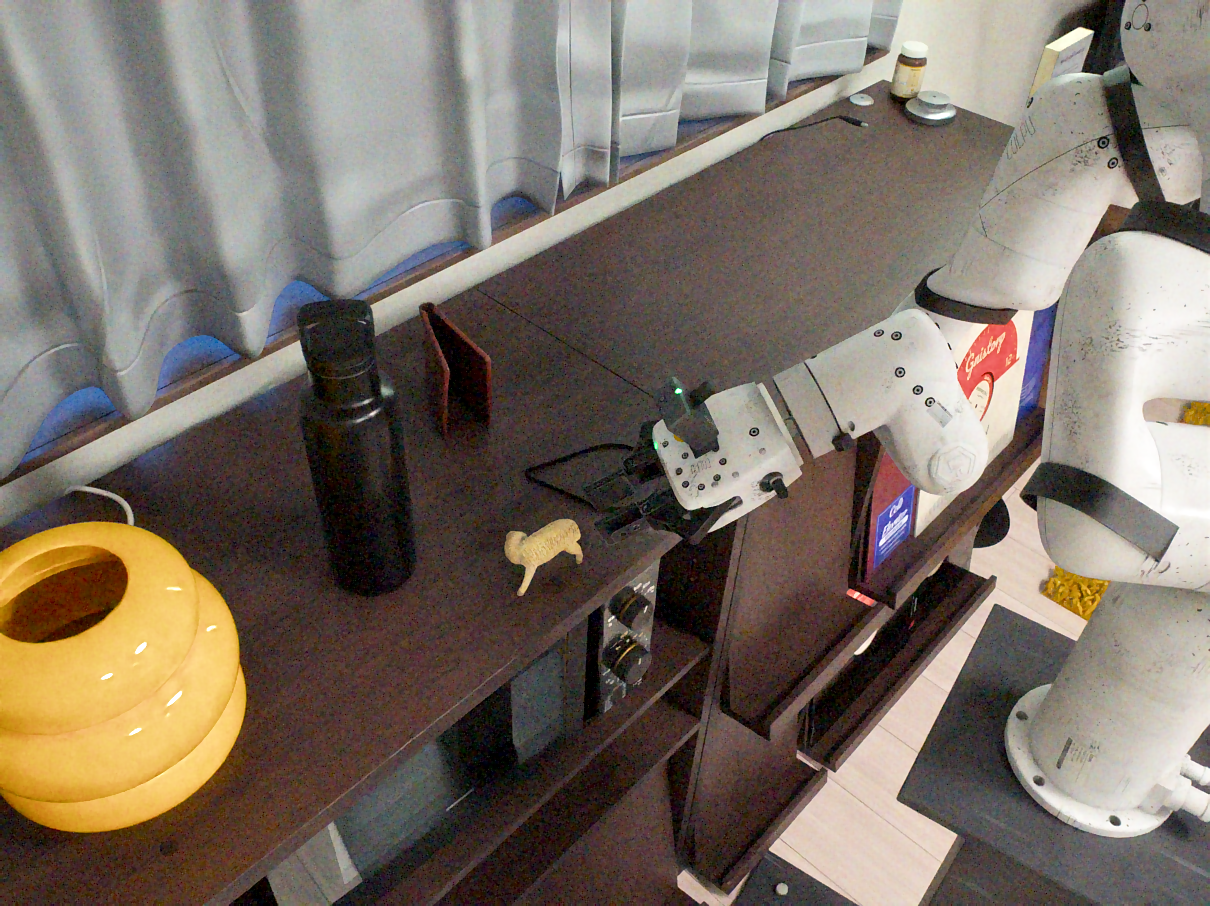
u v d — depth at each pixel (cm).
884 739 181.1
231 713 70.5
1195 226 56.8
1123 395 55.6
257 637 83.4
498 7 115.6
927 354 79.7
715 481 81.8
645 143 141.7
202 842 70.6
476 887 112.7
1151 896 70.1
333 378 72.5
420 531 92.7
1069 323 59.7
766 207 138.3
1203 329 55.6
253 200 100.3
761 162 147.8
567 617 86.4
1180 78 60.7
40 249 90.0
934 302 84.4
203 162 90.5
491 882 113.2
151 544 66.5
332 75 98.3
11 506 97.4
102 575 74.5
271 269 111.1
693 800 145.8
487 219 121.5
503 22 117.1
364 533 81.4
